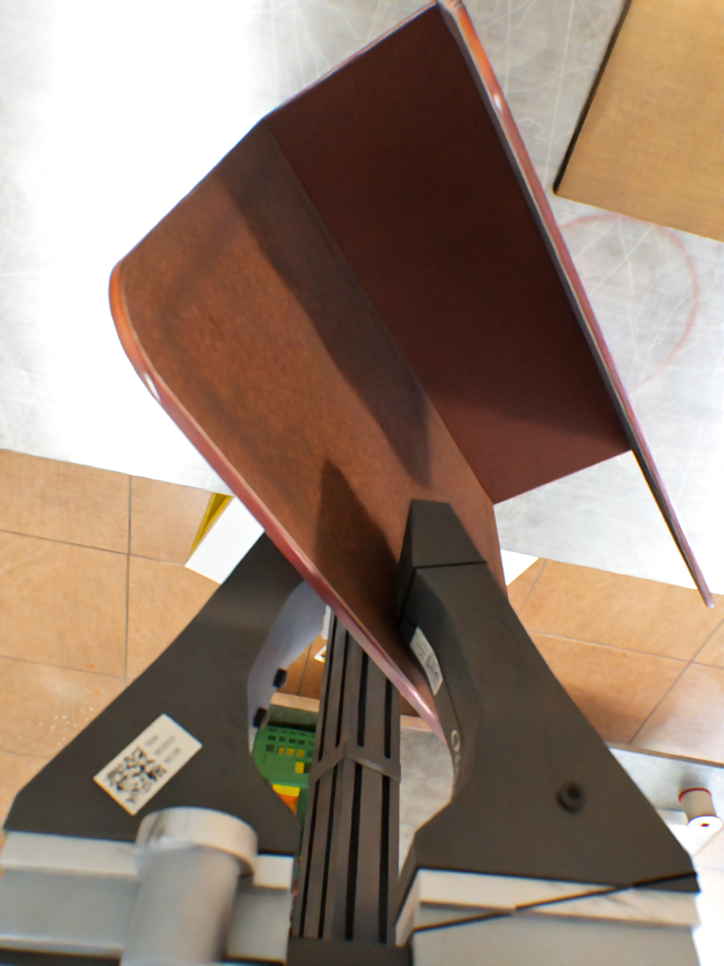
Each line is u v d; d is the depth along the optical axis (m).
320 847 0.578
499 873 0.101
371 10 0.209
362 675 0.713
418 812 1.781
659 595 1.569
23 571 1.632
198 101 0.225
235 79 0.221
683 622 1.615
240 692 0.118
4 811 2.288
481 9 0.207
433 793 1.726
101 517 1.521
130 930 0.085
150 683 0.117
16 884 0.096
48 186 0.243
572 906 0.099
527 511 0.316
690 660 1.690
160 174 0.239
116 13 0.212
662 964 0.096
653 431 0.288
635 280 0.252
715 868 2.260
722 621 1.607
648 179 0.227
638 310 0.258
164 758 0.108
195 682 0.118
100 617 1.711
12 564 1.620
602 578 1.548
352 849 0.572
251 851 0.093
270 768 1.500
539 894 0.099
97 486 1.472
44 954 0.095
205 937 0.083
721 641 1.645
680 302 0.256
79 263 0.259
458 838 0.104
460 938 0.096
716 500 0.307
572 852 0.104
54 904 0.094
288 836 0.101
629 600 1.583
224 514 0.882
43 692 1.901
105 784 0.104
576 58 0.213
